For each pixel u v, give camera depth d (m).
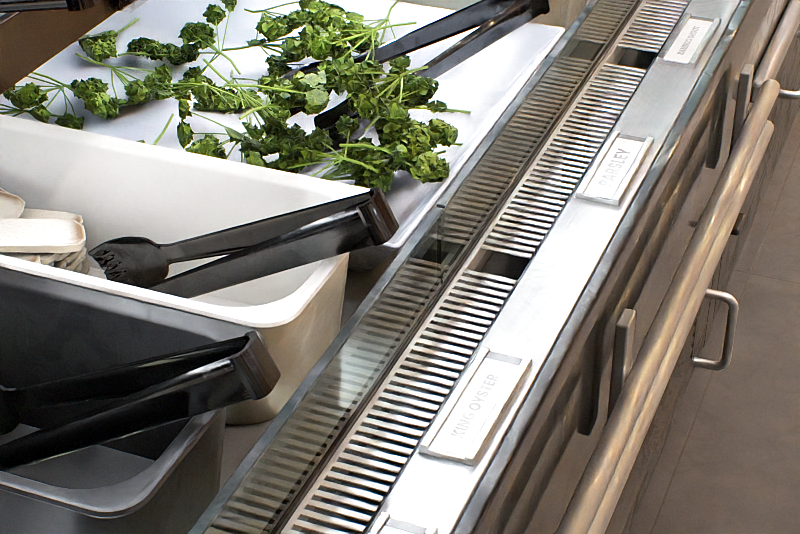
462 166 1.072
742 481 1.621
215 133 1.143
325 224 0.867
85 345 0.862
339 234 0.867
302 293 0.856
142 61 1.333
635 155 1.162
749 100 1.470
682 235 1.348
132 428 0.765
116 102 1.222
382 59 1.257
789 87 1.985
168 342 0.837
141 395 0.755
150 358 0.789
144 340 0.844
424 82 1.117
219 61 1.333
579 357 1.020
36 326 0.870
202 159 0.987
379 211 0.860
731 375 1.780
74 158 1.018
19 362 0.888
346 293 1.033
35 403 0.853
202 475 0.798
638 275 1.174
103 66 1.325
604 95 1.267
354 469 0.866
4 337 0.884
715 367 1.615
